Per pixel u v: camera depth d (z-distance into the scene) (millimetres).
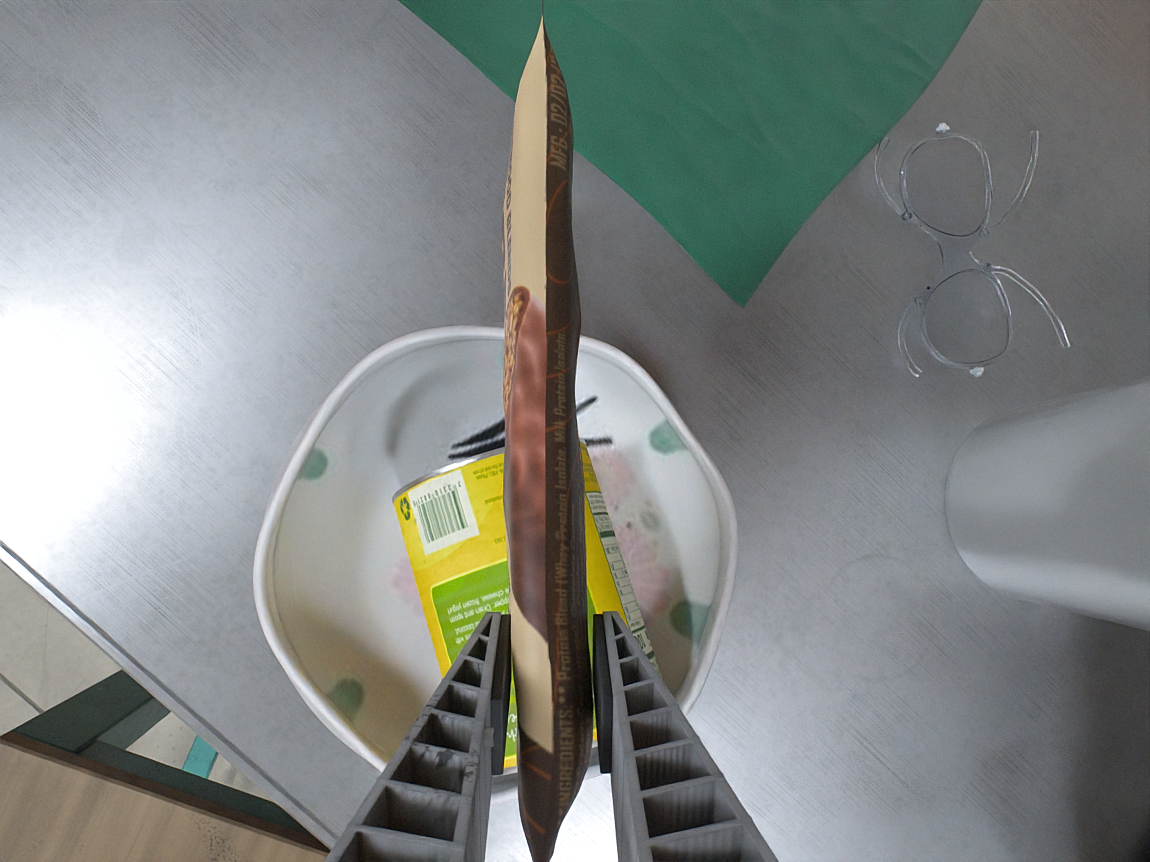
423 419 356
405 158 384
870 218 424
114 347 355
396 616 351
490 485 291
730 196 410
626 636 164
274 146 374
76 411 350
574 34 403
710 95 413
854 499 409
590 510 305
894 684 404
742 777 387
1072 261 443
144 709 548
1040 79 449
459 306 382
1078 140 450
